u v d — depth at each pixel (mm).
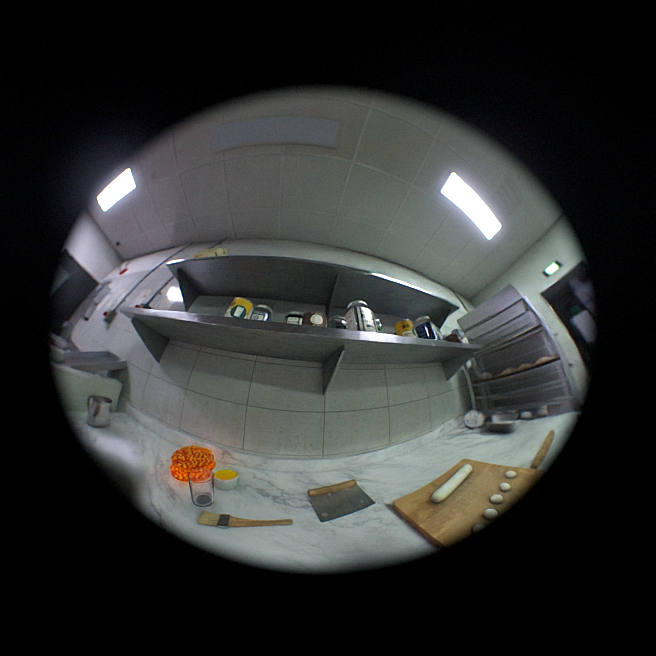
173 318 213
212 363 415
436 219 750
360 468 262
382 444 349
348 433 371
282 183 618
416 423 411
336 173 540
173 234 775
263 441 304
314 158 405
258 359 475
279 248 1055
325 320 363
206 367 399
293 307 658
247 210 825
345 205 842
